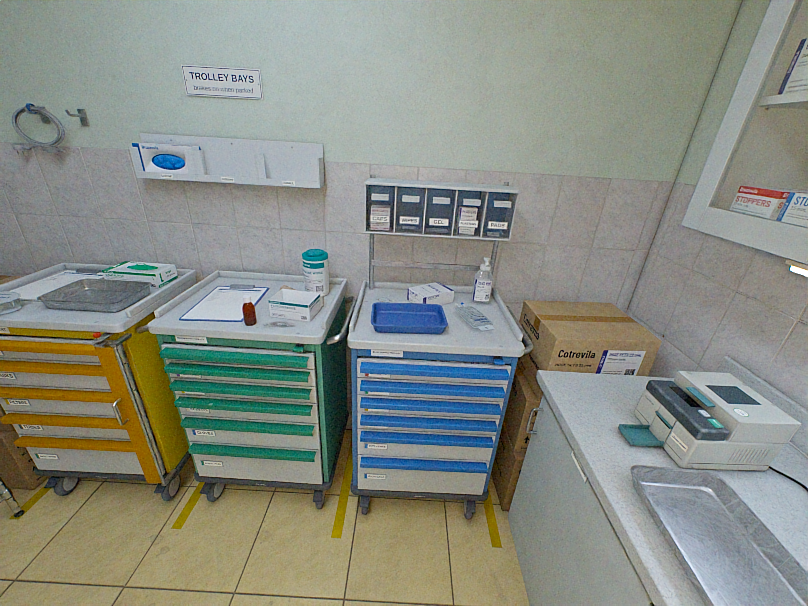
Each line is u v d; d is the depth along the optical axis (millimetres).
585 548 907
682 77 1277
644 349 1313
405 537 1521
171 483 1593
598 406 1033
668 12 1197
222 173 1451
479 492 1506
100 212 1547
